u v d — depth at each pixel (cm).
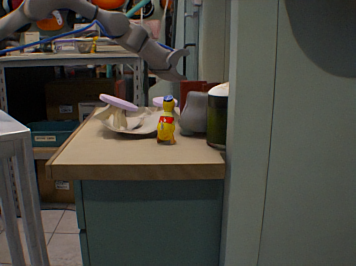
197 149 69.7
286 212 65.5
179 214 71.7
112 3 363.9
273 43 56.8
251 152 61.7
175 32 263.8
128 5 375.3
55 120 222.4
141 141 74.7
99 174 61.1
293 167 63.0
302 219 66.2
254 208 64.8
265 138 61.2
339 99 60.1
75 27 364.7
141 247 73.3
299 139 61.6
